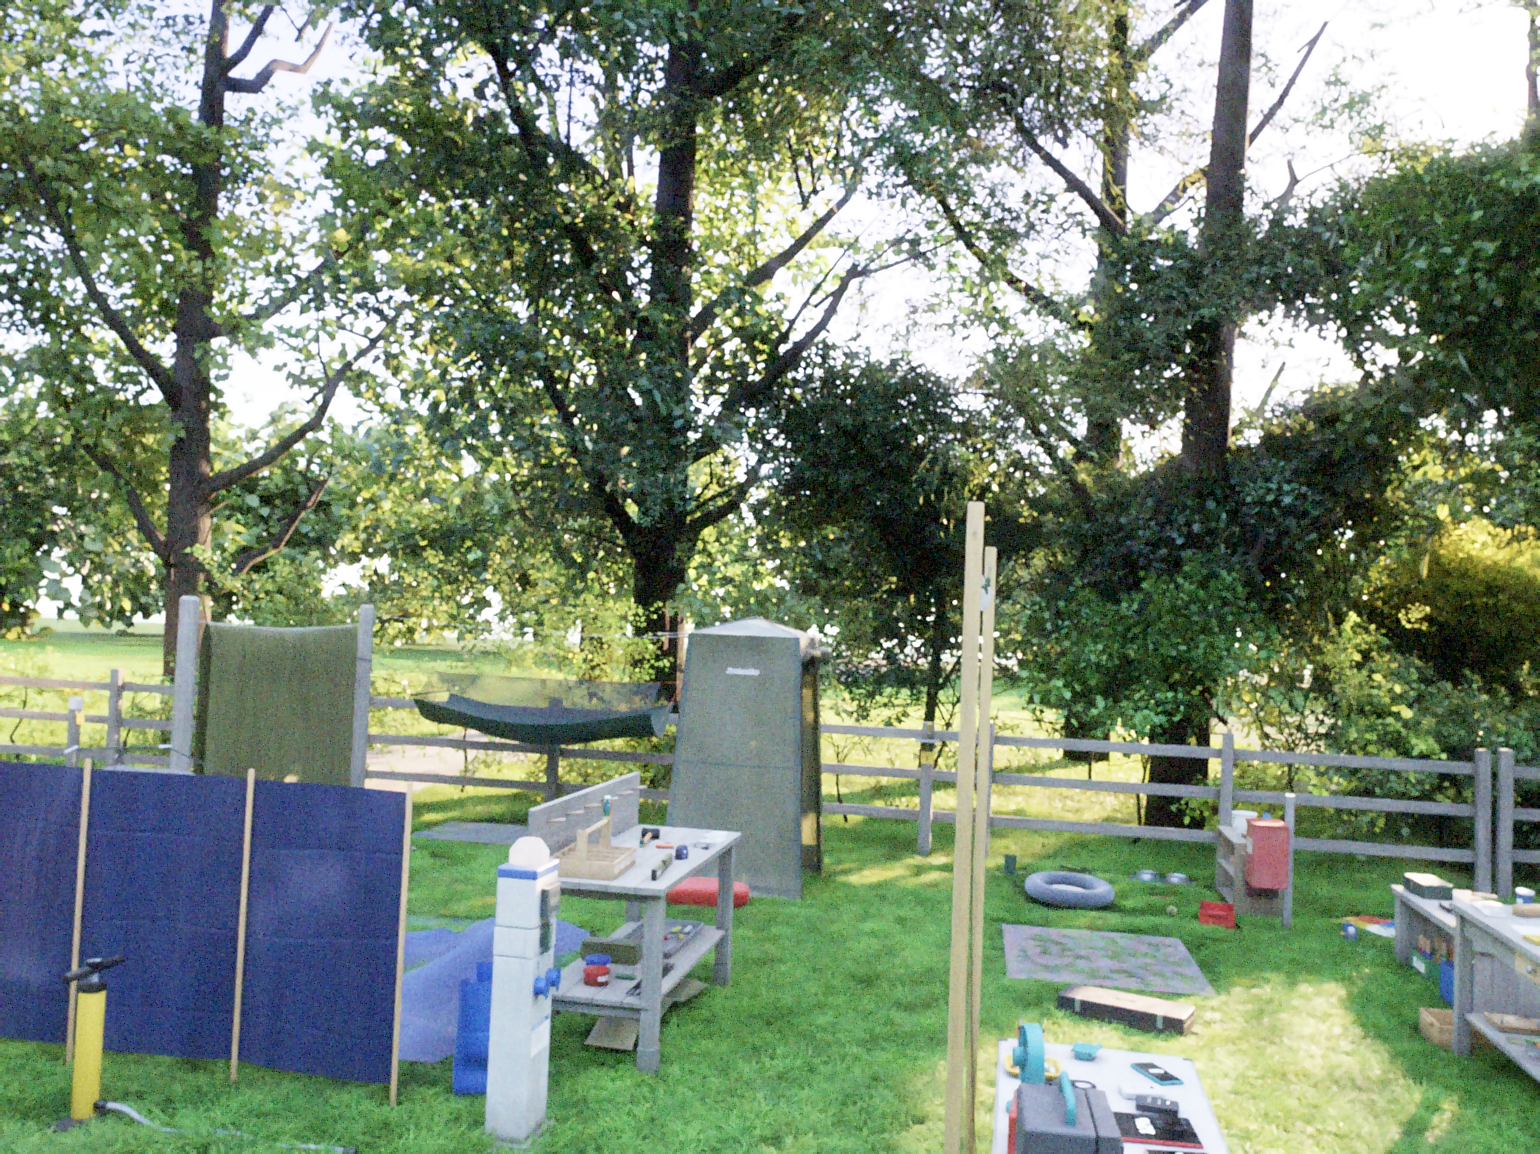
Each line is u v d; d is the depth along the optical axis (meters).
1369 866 10.638
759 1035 5.731
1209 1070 5.473
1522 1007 6.232
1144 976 7.059
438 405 11.668
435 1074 5.029
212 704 9.066
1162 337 11.878
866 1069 5.273
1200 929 8.180
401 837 4.816
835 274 21.904
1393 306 10.996
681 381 13.055
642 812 12.015
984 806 3.762
